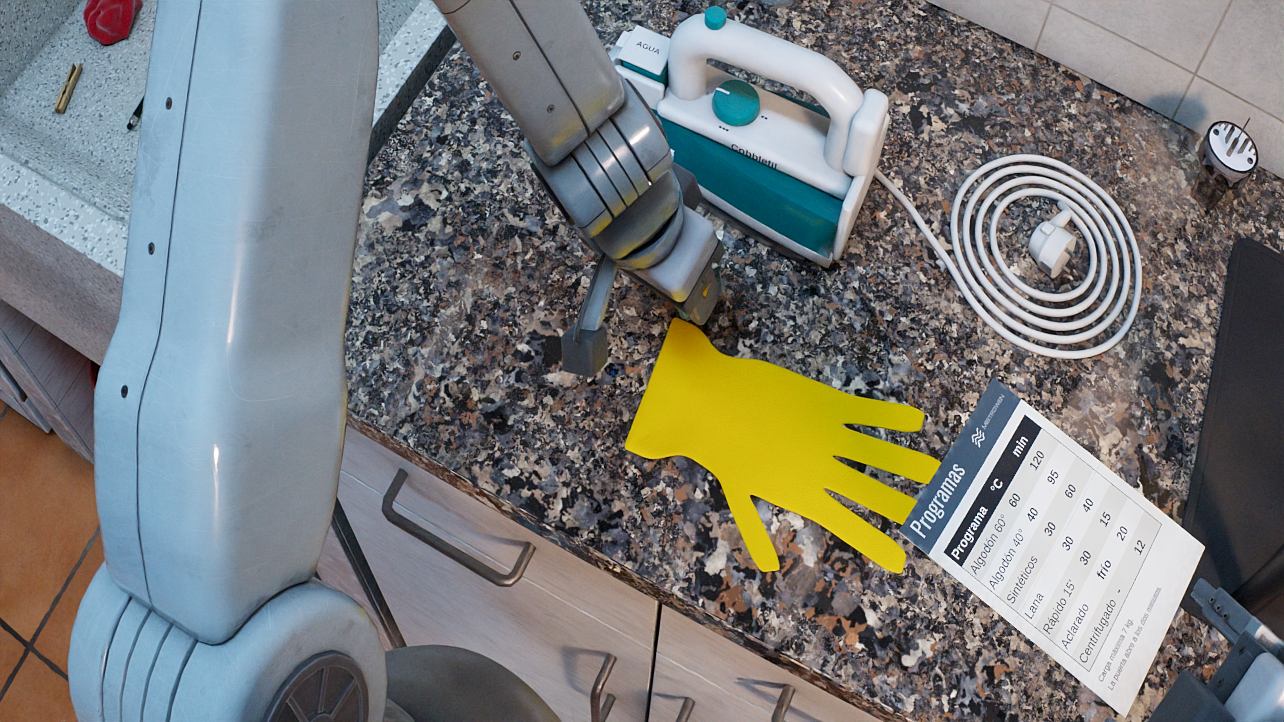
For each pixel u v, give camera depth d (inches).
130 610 16.87
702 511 31.99
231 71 14.77
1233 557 31.07
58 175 39.59
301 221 15.89
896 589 30.93
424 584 47.28
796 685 33.86
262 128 14.90
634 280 34.09
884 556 31.29
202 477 15.14
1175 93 37.96
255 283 15.33
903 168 37.60
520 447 32.84
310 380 16.56
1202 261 36.11
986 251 36.11
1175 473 32.51
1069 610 30.41
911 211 36.54
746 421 33.17
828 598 30.83
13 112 52.84
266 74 14.78
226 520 15.44
